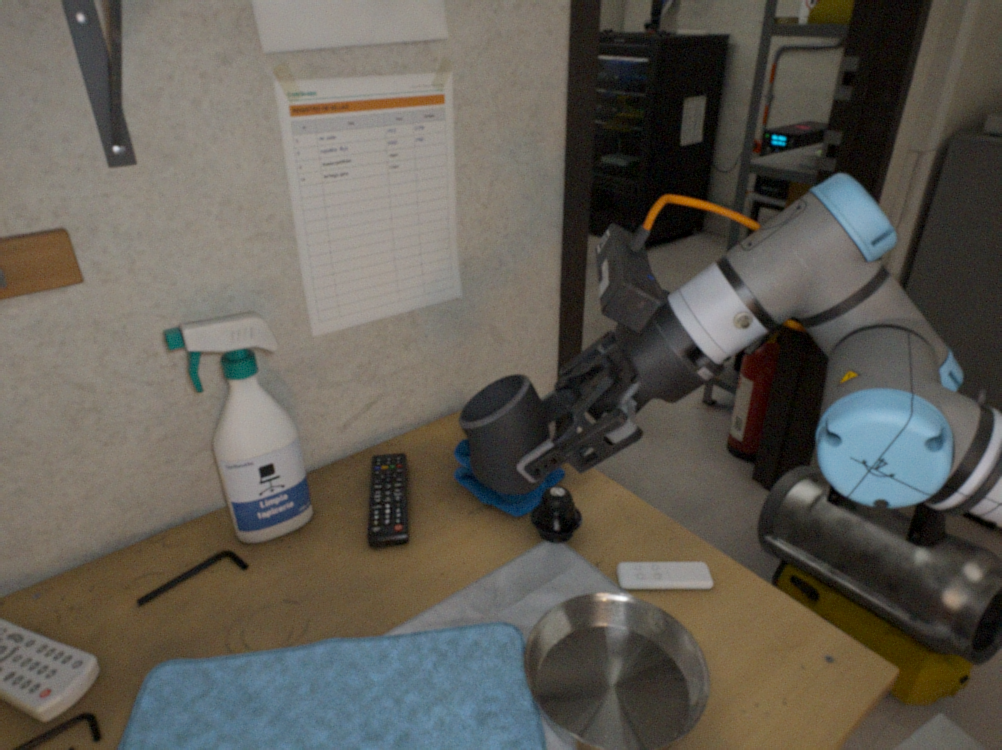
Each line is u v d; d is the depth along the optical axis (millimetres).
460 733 532
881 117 1501
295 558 716
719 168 4181
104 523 732
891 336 407
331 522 766
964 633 1248
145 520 761
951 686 1368
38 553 701
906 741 688
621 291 420
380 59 728
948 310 1799
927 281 1818
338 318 810
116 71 512
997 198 1636
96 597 672
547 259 1000
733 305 453
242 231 706
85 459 694
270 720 548
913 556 1338
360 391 879
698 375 475
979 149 1635
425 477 837
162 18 593
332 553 722
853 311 433
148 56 597
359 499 801
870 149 1540
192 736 537
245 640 624
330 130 723
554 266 1015
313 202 741
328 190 747
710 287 461
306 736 536
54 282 604
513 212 925
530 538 739
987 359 1761
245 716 552
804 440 1914
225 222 692
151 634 631
